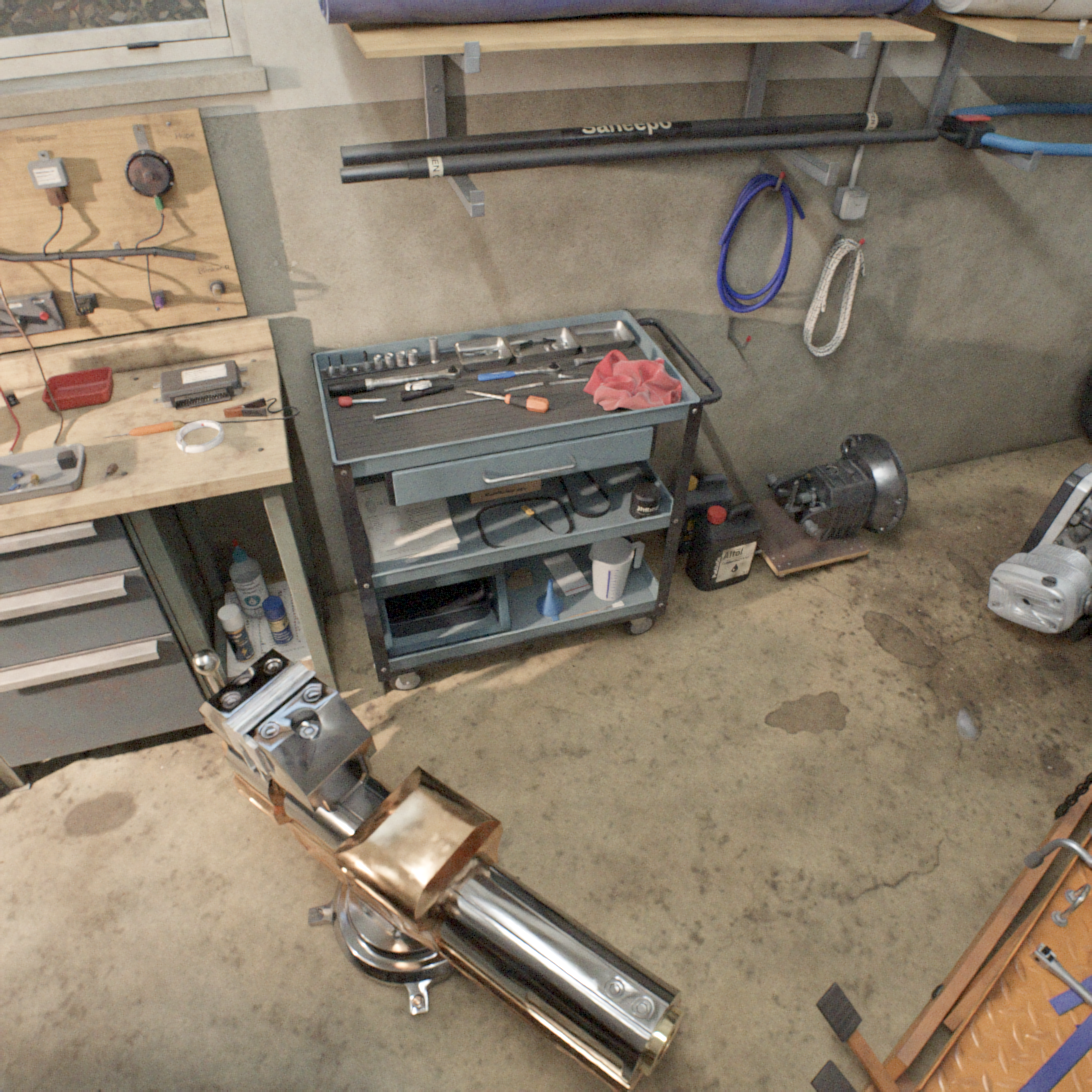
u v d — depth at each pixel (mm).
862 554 2517
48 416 1597
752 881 1808
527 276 1920
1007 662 2289
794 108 1832
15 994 1577
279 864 1813
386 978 1589
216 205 1551
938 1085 1044
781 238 2068
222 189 1573
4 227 1449
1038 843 1876
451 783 1979
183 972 1630
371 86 1530
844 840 1883
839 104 1858
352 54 1482
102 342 1700
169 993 1598
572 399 1808
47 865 1786
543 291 1961
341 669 2229
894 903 1770
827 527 2455
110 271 1568
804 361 2390
